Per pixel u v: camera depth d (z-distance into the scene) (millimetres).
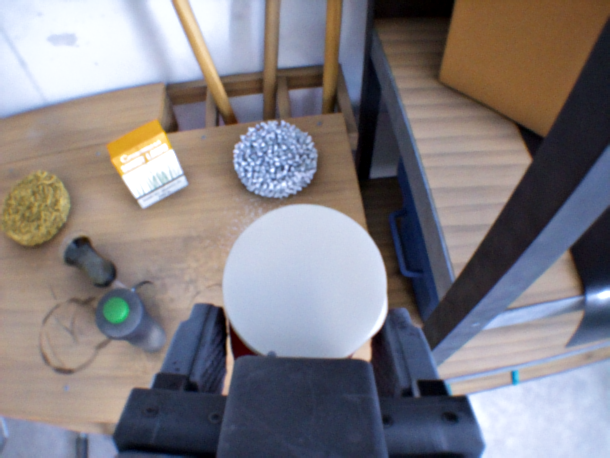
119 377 482
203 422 102
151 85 728
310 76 755
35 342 506
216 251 559
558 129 197
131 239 575
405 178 710
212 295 530
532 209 236
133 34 653
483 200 449
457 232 432
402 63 561
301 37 704
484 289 320
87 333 511
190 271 547
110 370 487
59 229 590
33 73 679
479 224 435
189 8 548
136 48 679
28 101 734
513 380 1084
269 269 134
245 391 85
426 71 551
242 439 74
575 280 396
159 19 636
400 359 136
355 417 80
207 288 535
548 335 794
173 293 533
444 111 514
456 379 778
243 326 129
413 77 546
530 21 384
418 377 127
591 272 392
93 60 684
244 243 136
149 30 652
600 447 1098
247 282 133
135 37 659
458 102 521
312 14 664
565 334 791
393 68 556
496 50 441
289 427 77
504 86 471
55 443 1203
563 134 193
